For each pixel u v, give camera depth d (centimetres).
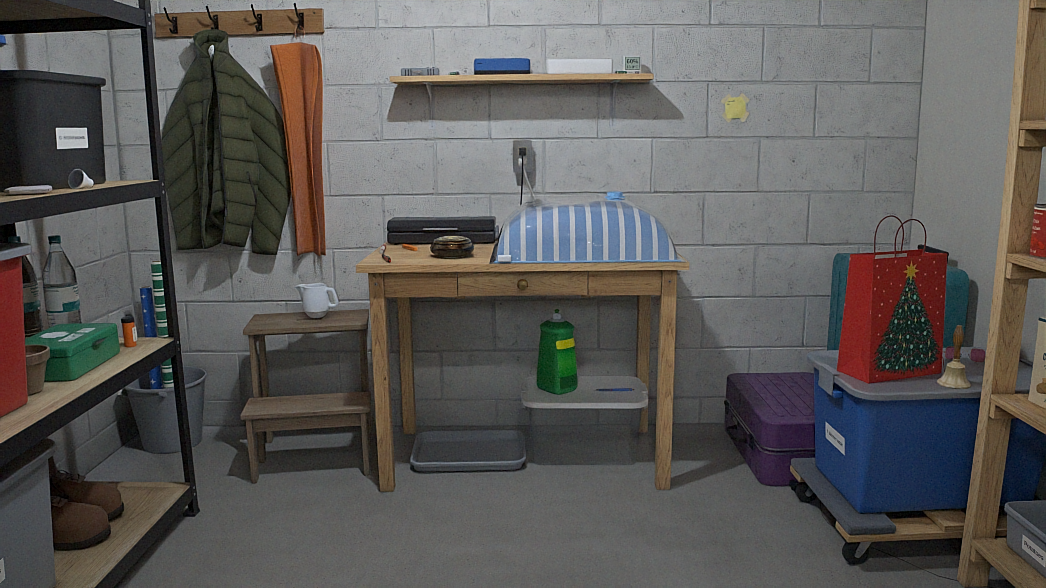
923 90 281.0
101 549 195.6
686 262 233.0
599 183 289.1
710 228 292.3
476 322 299.7
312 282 296.8
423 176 288.7
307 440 294.8
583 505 241.5
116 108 284.5
